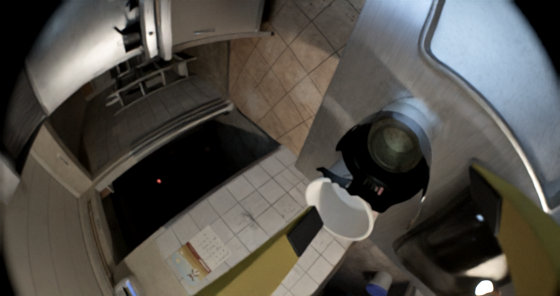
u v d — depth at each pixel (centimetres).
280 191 153.3
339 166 25.9
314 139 31.7
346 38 73.0
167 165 317.7
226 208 134.2
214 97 203.3
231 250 118.9
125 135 142.1
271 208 143.3
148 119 161.4
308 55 98.3
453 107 11.6
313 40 87.3
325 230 144.0
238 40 126.9
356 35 14.6
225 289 5.5
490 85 6.0
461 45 6.2
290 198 152.1
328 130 28.1
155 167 291.0
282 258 7.9
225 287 5.5
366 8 10.9
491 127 8.4
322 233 142.0
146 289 84.3
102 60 47.2
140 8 27.7
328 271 126.2
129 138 141.7
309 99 124.2
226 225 127.4
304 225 9.3
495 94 6.0
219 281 6.1
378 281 170.1
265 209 141.7
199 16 53.8
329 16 67.6
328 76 100.2
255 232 130.2
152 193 319.1
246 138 233.5
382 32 12.2
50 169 42.3
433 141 15.9
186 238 114.0
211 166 443.9
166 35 48.3
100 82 157.1
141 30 40.5
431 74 11.5
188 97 194.8
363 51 15.6
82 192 92.7
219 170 442.2
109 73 163.7
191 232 117.3
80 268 51.8
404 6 7.8
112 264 81.2
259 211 139.6
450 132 13.4
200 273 104.0
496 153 8.9
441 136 14.7
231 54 146.7
